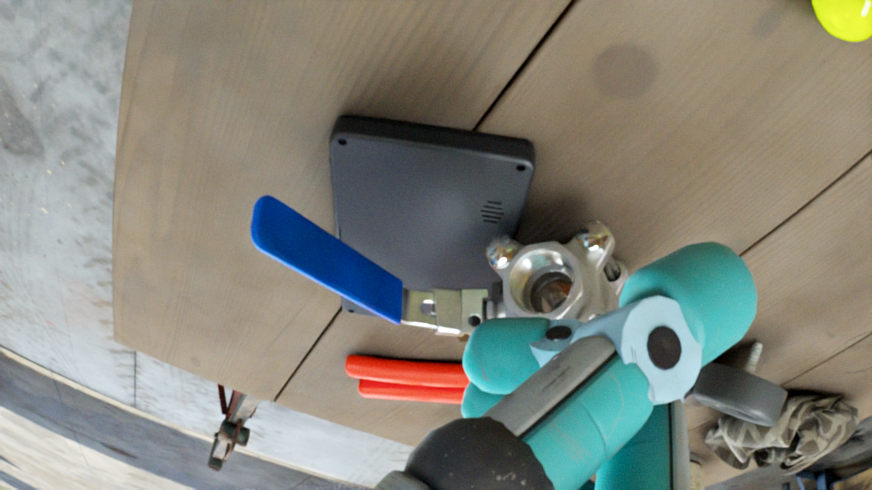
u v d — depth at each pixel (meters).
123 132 0.270
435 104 0.239
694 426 0.452
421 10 0.206
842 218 0.252
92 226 1.794
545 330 0.164
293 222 0.206
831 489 2.738
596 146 0.244
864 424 2.329
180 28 0.220
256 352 0.434
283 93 0.243
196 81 0.242
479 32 0.210
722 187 0.251
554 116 0.236
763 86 0.206
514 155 0.239
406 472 0.097
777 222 0.262
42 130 1.458
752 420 0.342
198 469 4.121
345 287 0.228
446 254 0.291
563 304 0.234
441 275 0.305
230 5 0.211
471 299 0.278
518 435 0.096
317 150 0.266
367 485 3.612
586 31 0.203
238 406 1.831
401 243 0.289
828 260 0.277
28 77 1.303
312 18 0.213
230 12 0.213
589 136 0.241
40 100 1.366
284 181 0.285
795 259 0.280
